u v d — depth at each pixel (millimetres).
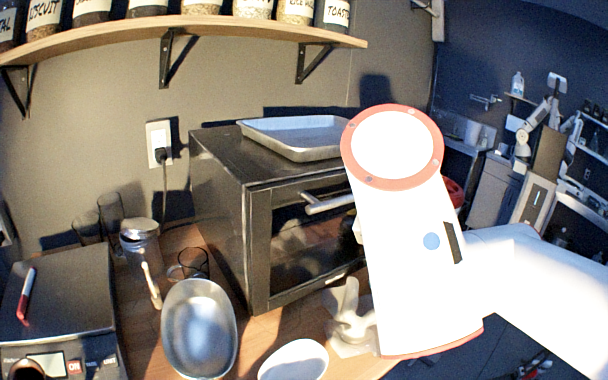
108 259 413
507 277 145
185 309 387
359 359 365
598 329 52
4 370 111
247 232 340
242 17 405
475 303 132
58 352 212
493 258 150
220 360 338
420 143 177
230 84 619
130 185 570
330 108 834
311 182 354
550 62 1422
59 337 225
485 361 1055
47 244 453
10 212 350
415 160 172
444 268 141
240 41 578
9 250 362
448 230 153
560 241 1450
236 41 572
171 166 621
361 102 900
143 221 476
